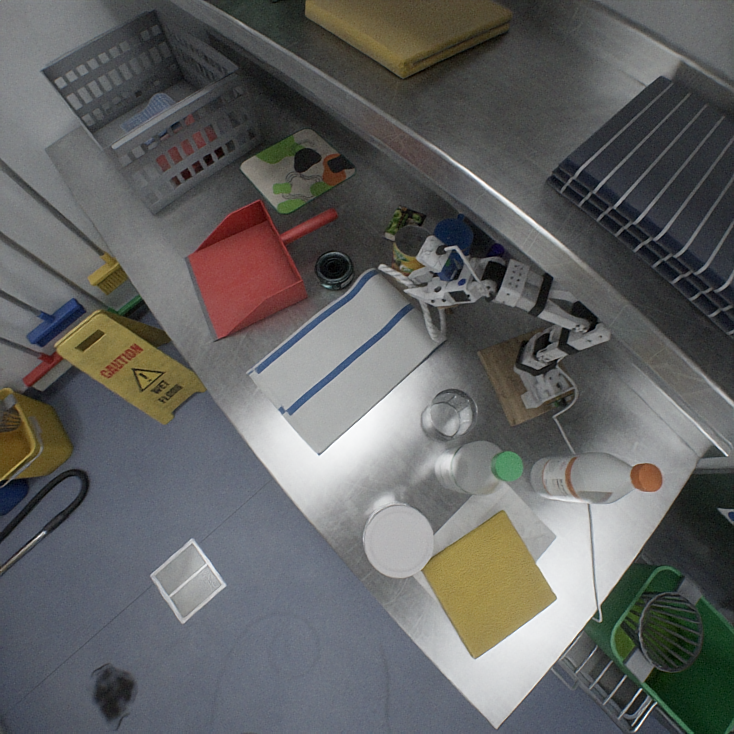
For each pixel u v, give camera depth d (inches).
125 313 61.20
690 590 26.74
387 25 13.02
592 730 44.77
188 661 48.68
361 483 24.18
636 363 24.28
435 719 46.08
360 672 48.42
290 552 54.17
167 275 29.66
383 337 27.27
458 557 21.84
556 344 19.57
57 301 51.62
